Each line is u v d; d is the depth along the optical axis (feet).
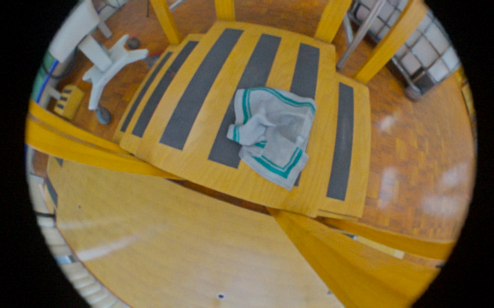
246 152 1.342
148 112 1.859
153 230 1.920
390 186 2.240
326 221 2.007
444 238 1.638
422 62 1.952
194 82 1.591
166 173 1.657
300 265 1.816
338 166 1.847
